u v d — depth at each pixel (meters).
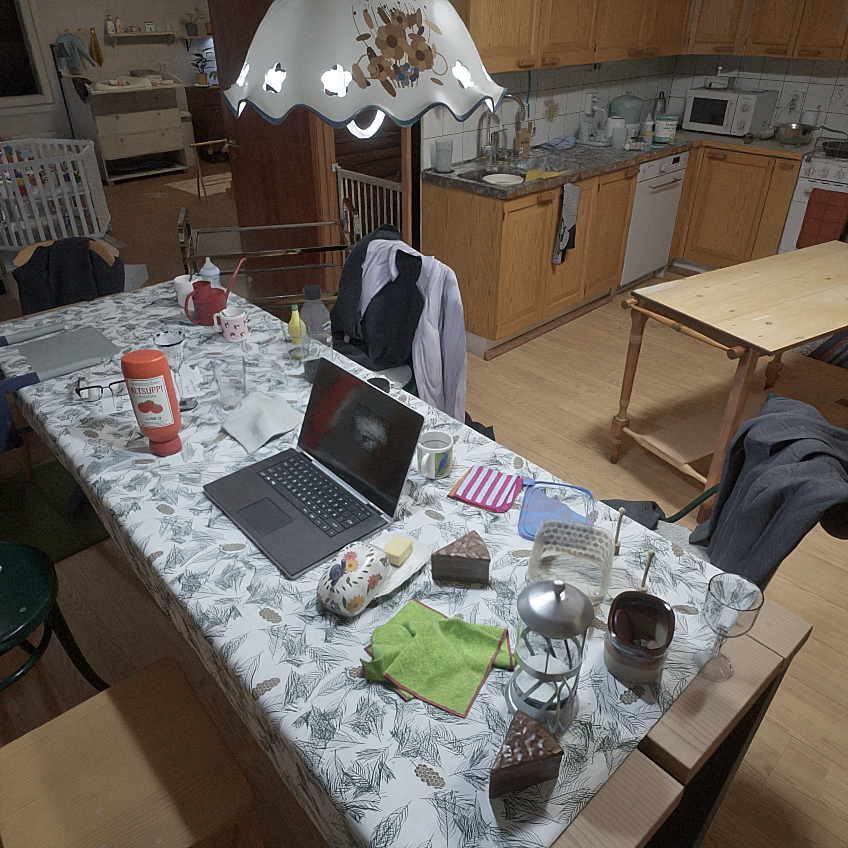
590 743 0.990
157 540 1.353
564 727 1.009
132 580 2.306
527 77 3.827
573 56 3.577
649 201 4.188
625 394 2.696
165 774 1.260
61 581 2.302
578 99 4.222
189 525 1.399
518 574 1.281
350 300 2.585
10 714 1.874
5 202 4.871
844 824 1.624
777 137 4.107
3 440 1.913
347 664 1.108
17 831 1.172
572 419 3.182
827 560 2.386
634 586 1.253
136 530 1.379
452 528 1.390
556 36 3.430
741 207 4.324
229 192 6.619
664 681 1.080
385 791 0.927
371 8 0.836
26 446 2.703
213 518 1.417
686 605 1.214
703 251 4.611
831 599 2.232
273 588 1.250
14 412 3.237
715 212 4.451
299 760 0.985
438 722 1.019
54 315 2.318
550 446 2.991
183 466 1.574
